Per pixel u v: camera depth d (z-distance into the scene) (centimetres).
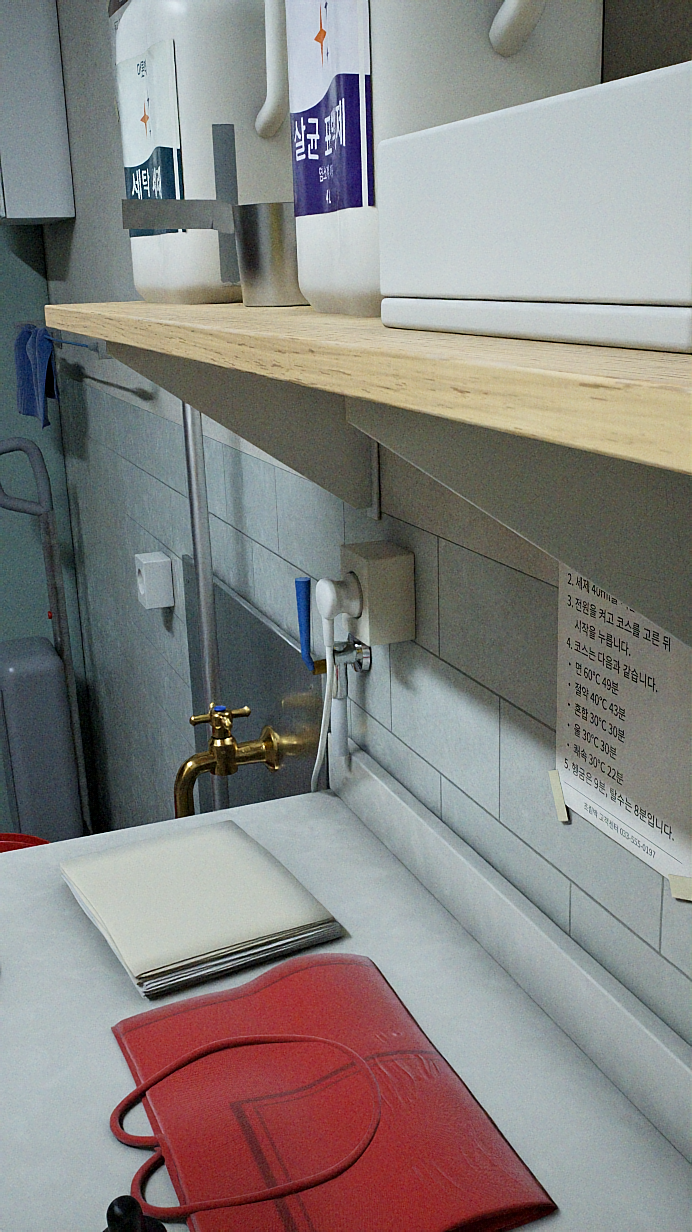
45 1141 74.0
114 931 93.0
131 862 103.8
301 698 128.3
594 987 77.8
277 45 80.9
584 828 79.7
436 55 53.4
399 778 108.9
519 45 53.4
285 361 46.2
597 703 75.6
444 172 41.8
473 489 51.9
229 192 85.4
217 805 150.9
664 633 68.1
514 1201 66.3
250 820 115.9
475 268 40.7
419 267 44.7
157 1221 58.7
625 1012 74.8
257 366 49.5
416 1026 82.7
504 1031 83.0
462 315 42.0
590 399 27.2
